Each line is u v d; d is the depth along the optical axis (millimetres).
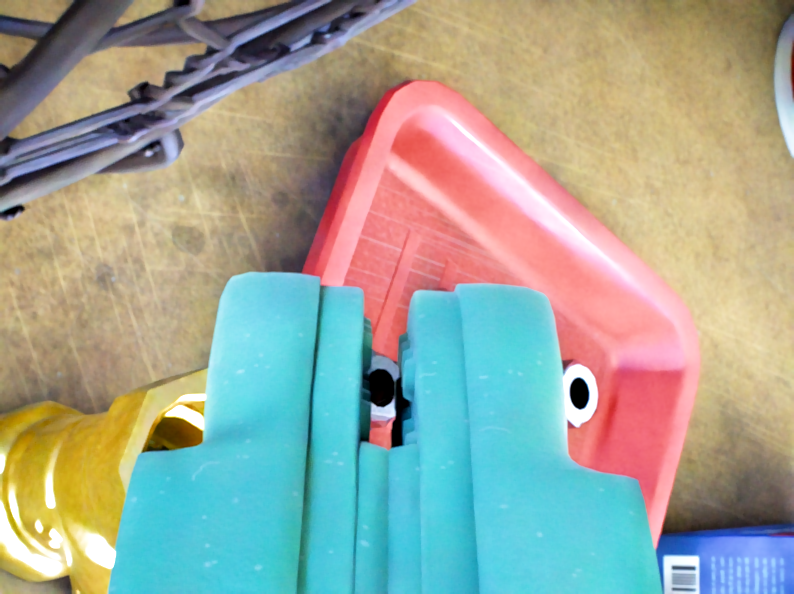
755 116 568
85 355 362
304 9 135
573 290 471
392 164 426
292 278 108
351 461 92
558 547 85
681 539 507
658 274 521
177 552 84
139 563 83
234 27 269
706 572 499
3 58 347
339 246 379
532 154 476
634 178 513
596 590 83
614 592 83
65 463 307
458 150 420
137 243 373
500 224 447
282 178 405
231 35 134
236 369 99
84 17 105
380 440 423
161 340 378
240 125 396
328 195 417
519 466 91
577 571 84
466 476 91
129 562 83
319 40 158
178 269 382
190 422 307
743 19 565
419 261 435
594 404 471
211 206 389
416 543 86
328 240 380
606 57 504
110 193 368
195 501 87
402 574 85
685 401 480
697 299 537
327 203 411
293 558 83
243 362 99
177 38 277
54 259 357
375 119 390
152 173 376
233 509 86
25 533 325
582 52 495
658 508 469
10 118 116
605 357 493
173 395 287
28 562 333
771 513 569
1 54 346
